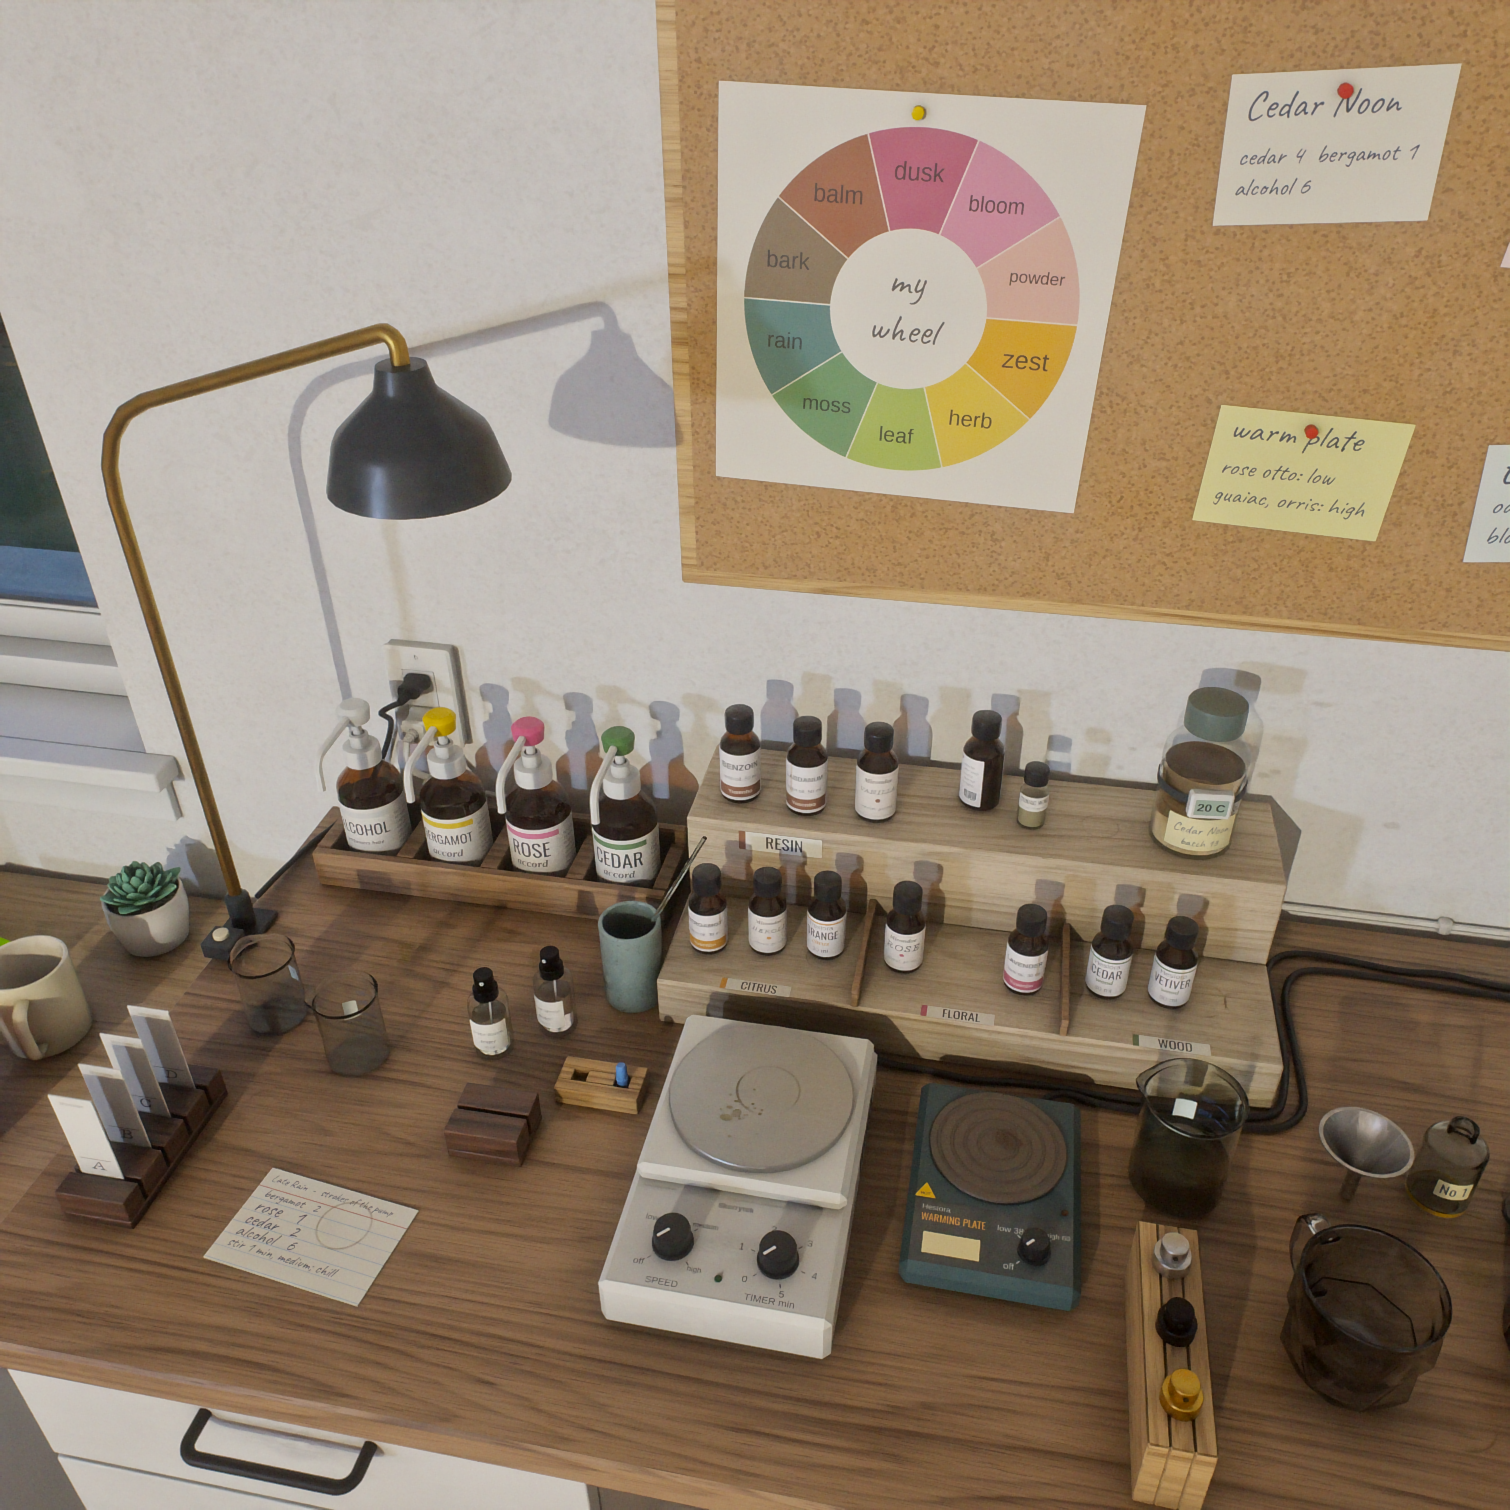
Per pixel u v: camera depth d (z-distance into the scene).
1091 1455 0.839
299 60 1.015
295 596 1.296
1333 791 1.188
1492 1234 0.971
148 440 1.230
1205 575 1.086
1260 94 0.891
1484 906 1.223
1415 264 0.929
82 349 1.191
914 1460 0.836
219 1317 0.922
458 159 1.032
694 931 1.136
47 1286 0.944
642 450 1.136
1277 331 0.971
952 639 1.178
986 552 1.112
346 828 1.289
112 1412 0.990
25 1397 1.004
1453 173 0.895
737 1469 0.833
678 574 1.197
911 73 0.925
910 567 1.134
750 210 0.996
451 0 0.970
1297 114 0.893
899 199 0.971
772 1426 0.855
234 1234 0.976
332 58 1.009
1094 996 1.103
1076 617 1.143
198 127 1.059
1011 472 1.069
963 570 1.126
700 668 1.249
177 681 1.102
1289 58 0.877
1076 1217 0.955
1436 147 0.888
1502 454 0.987
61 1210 0.997
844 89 0.938
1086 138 0.925
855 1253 0.959
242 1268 0.953
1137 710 1.181
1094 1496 0.818
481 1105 1.037
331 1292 0.936
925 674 1.204
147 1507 1.072
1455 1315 0.918
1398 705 1.129
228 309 1.141
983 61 0.912
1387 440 0.998
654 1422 0.858
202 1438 0.985
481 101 1.004
